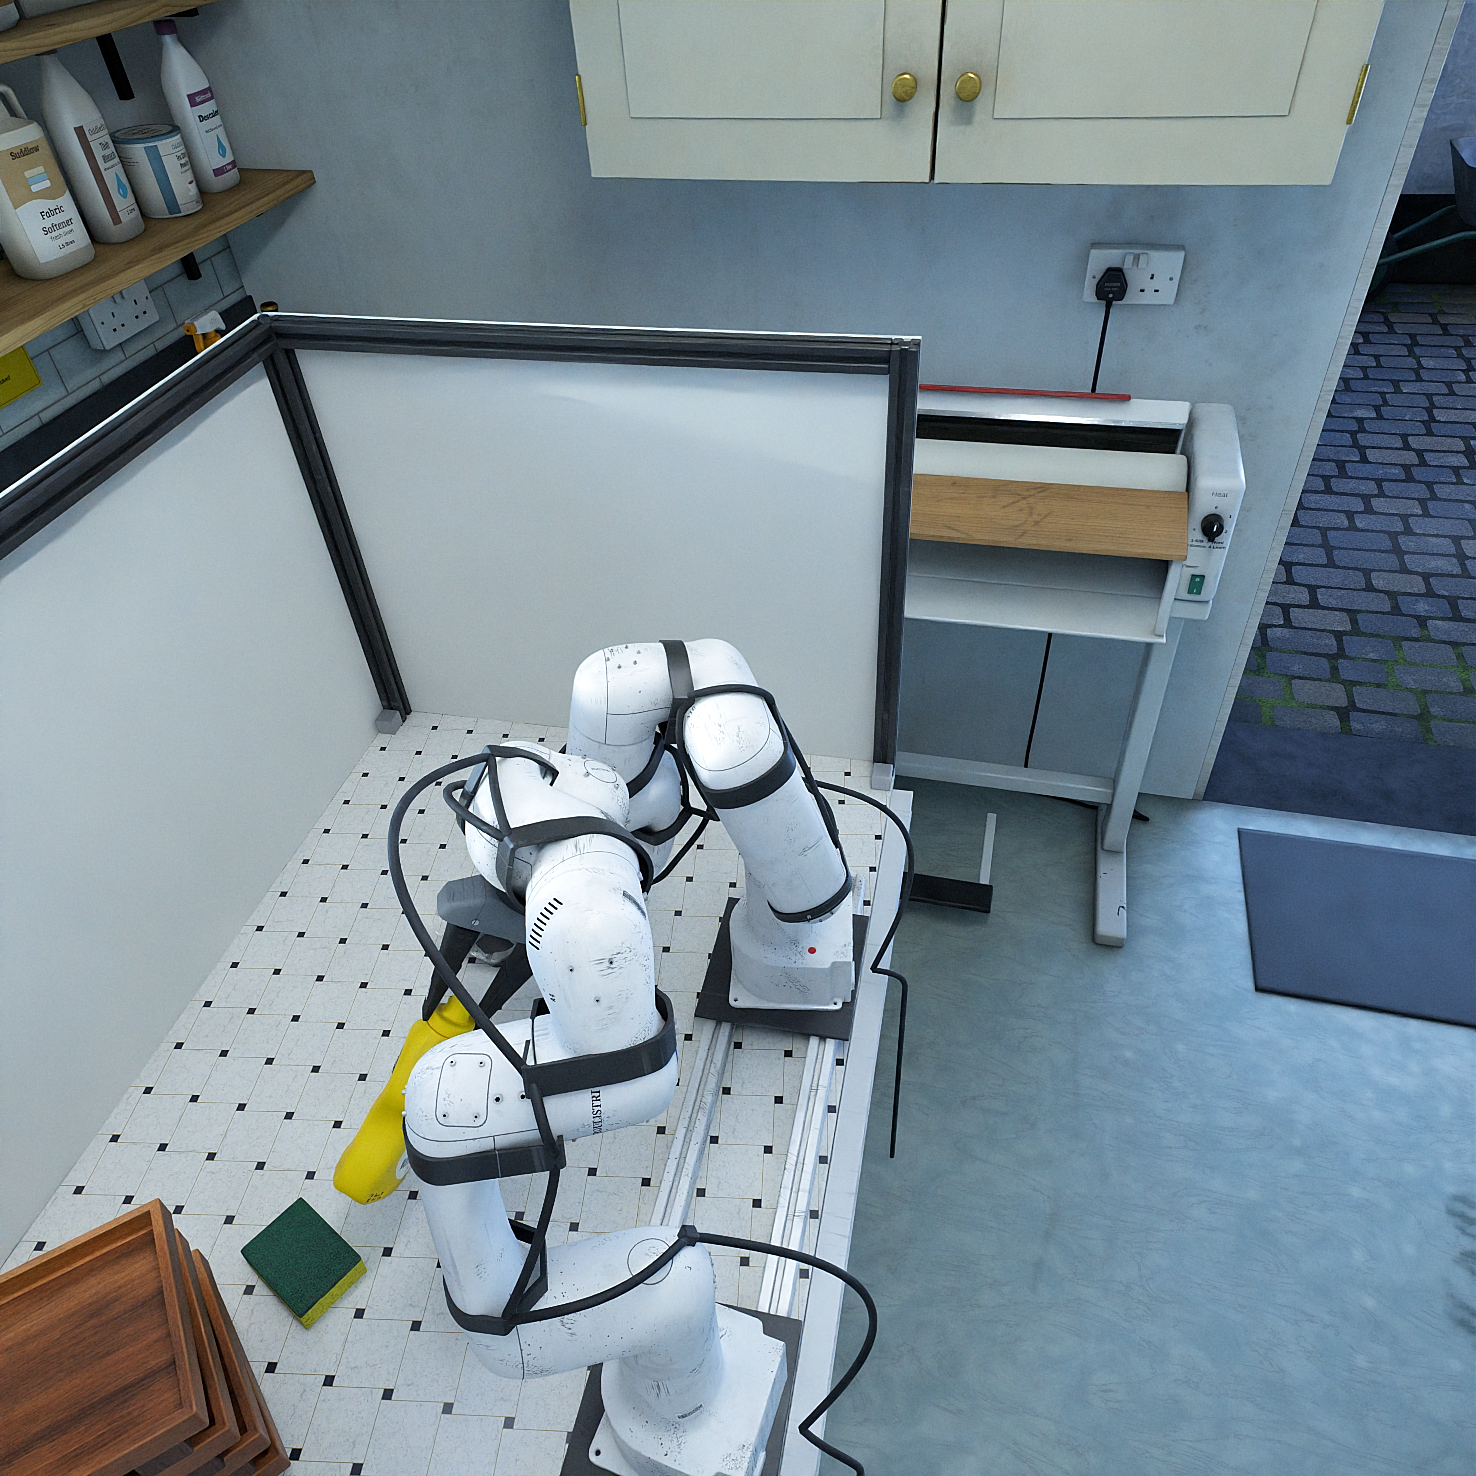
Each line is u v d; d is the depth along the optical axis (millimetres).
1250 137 1385
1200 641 2292
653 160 1577
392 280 2219
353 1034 1316
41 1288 899
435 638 1652
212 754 1355
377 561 1578
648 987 684
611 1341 767
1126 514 1705
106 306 1942
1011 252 1895
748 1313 1023
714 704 939
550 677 1654
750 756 912
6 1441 819
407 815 1590
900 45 1413
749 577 1457
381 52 1945
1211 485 1679
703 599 1497
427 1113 680
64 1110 1189
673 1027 708
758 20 1432
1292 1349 1697
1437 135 4437
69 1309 885
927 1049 2109
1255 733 2722
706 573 1468
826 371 1219
